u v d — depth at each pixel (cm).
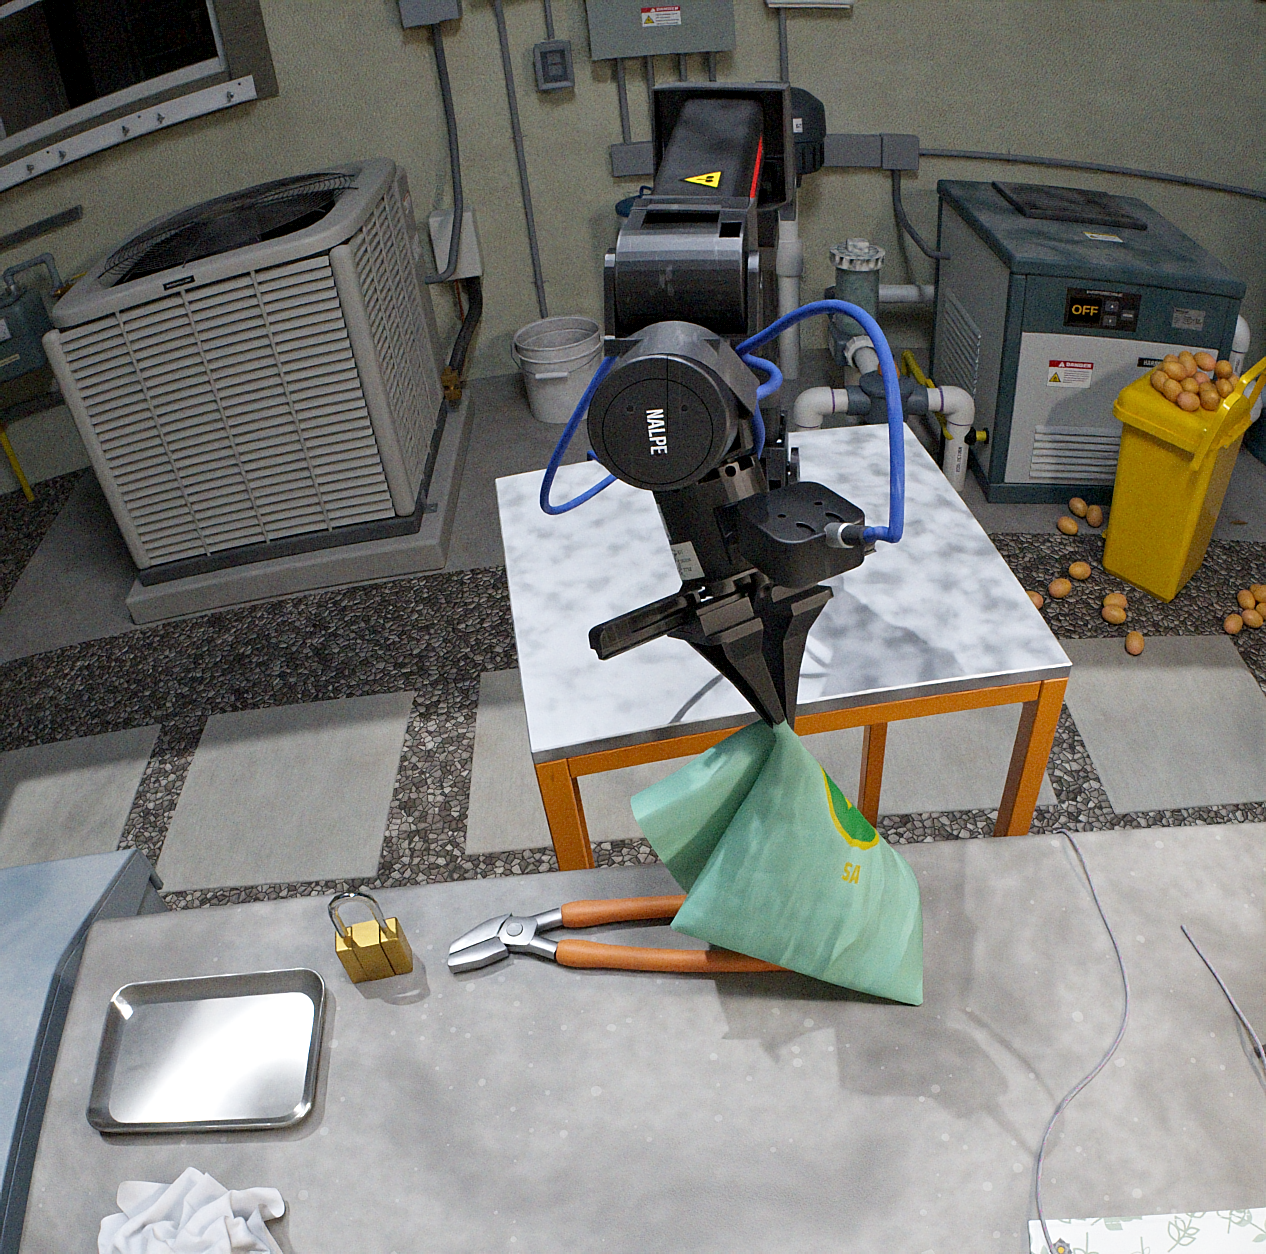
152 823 208.6
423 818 202.2
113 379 194.9
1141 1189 61.0
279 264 180.2
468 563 247.5
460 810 202.6
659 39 206.3
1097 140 235.1
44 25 322.9
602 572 93.4
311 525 237.2
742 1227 62.1
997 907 73.2
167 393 201.0
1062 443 233.0
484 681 221.9
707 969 71.2
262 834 203.2
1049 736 90.4
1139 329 204.4
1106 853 75.1
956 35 210.7
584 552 95.4
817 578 45.8
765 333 44.0
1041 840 76.2
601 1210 63.3
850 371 261.3
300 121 224.4
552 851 195.3
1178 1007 67.7
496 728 213.6
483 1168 65.3
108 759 220.9
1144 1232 59.1
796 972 71.5
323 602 244.6
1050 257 191.4
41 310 250.1
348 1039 71.0
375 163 210.7
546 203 258.0
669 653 86.5
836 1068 67.4
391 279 214.3
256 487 226.5
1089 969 69.9
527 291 282.8
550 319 275.3
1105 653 215.8
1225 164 234.4
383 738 214.9
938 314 259.8
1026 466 239.6
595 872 77.3
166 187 233.2
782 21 207.6
